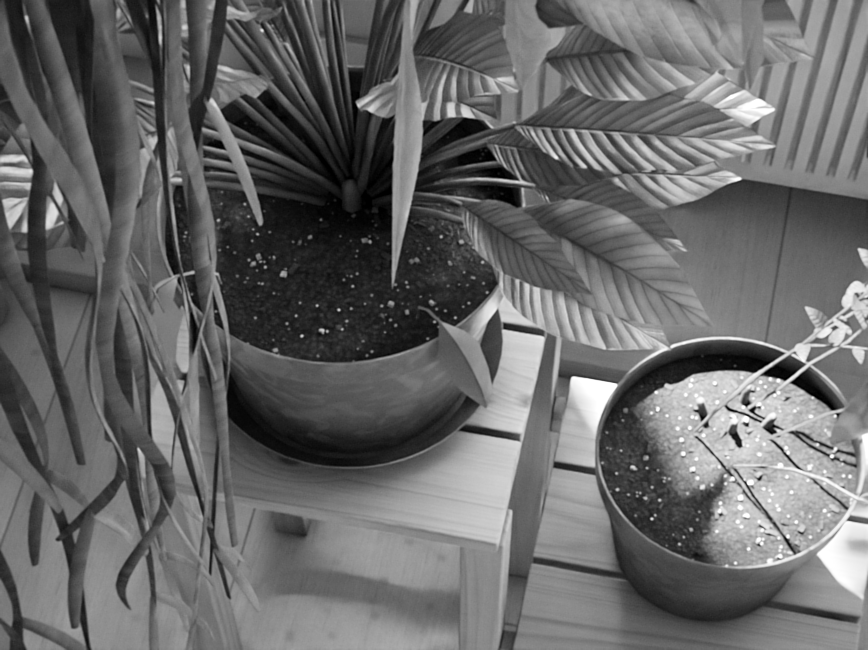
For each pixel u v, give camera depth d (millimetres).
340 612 2080
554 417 1774
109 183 761
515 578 2097
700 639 1642
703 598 1582
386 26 1096
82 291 2267
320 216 1360
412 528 1443
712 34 624
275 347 1315
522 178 1179
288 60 1124
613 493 1535
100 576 2101
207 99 768
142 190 950
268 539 2121
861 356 1395
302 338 1318
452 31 1025
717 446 1555
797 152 2123
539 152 1180
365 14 2282
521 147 1189
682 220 2315
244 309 1327
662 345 1230
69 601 904
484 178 1285
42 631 978
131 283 770
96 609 2083
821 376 1560
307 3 1299
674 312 1173
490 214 1204
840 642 1640
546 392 1718
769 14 982
